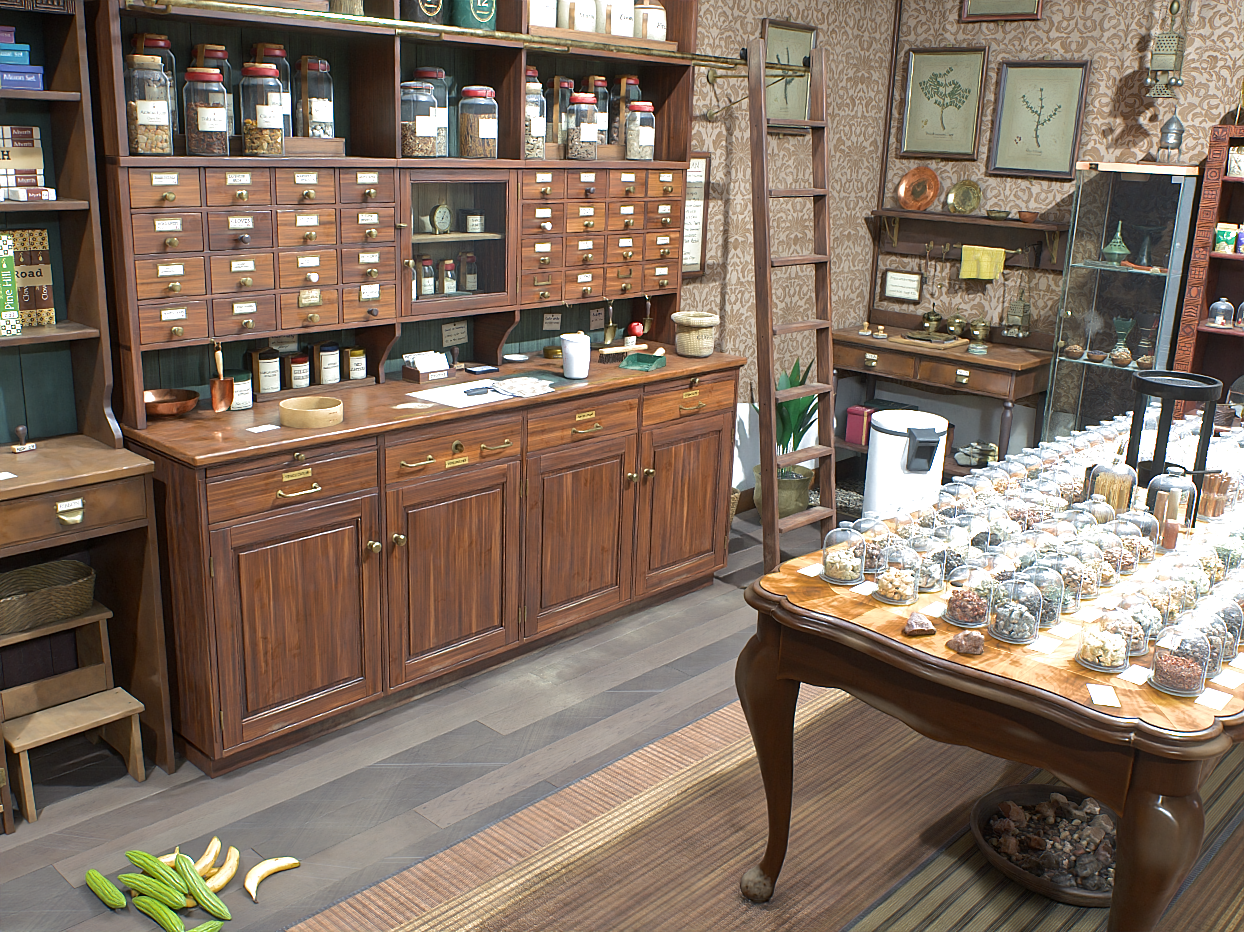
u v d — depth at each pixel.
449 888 2.673
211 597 2.912
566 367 3.787
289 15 2.817
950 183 5.489
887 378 5.905
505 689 3.646
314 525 3.091
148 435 2.943
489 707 3.529
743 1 4.708
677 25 4.194
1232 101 4.612
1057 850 2.833
